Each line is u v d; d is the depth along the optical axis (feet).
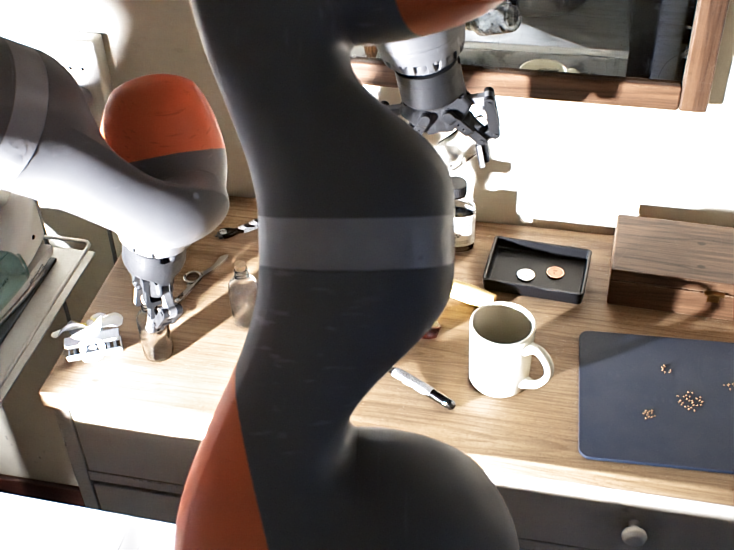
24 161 3.106
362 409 4.315
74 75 5.077
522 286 4.754
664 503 4.131
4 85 2.986
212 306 4.822
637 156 4.819
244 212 5.352
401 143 2.248
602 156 4.858
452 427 4.225
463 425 4.231
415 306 2.249
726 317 4.624
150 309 4.236
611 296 4.708
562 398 4.322
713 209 4.914
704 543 4.235
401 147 2.243
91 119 3.220
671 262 4.632
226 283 4.940
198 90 3.580
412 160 2.245
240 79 2.244
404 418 4.270
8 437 7.321
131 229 3.421
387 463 2.312
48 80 3.111
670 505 4.131
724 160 4.737
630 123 4.717
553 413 4.263
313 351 2.218
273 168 2.244
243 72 2.235
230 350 4.602
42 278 5.199
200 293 4.893
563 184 5.002
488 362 4.207
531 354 4.257
